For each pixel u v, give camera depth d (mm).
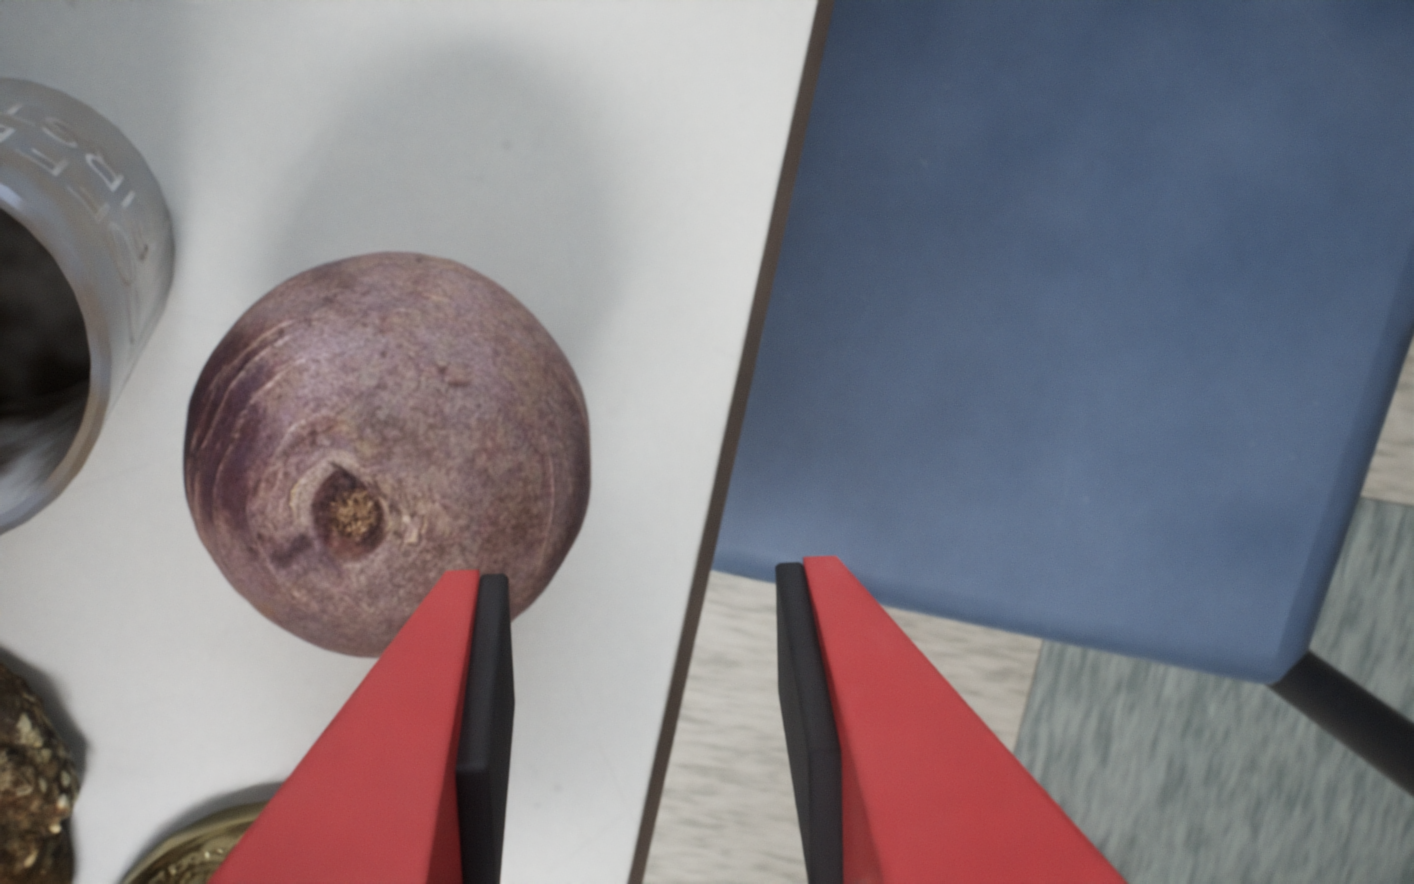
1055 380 901
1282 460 915
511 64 587
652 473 620
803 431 903
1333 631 1456
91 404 508
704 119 593
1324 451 915
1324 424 912
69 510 615
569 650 633
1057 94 870
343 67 586
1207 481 916
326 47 584
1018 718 1463
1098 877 128
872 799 139
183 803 640
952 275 888
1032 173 878
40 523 616
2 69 582
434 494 528
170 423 610
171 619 625
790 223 879
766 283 608
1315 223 888
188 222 595
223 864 133
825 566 181
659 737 642
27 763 617
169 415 609
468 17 583
